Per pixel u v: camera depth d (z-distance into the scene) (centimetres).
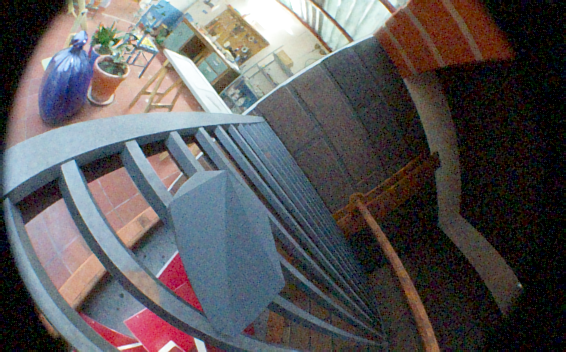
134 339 9.2
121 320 10.4
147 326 12.4
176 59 88.5
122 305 12.9
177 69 84.4
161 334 13.1
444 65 8.9
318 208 21.8
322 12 124.5
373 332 11.7
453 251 20.6
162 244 29.8
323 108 24.6
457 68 10.1
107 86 60.7
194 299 24.8
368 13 72.6
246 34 226.6
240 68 250.3
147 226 24.2
